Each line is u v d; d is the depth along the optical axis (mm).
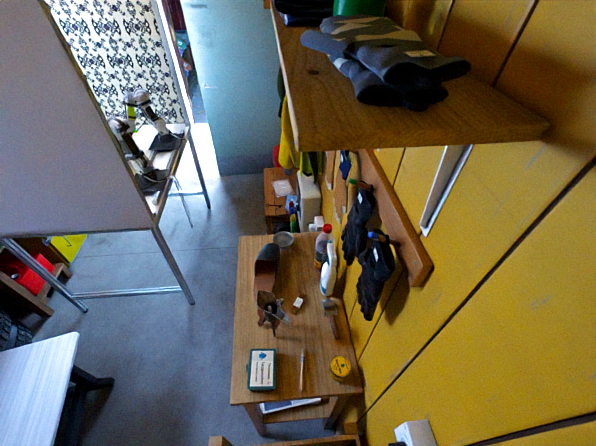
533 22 279
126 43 1820
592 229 238
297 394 936
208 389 1712
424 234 497
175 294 2166
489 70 334
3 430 1202
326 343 1054
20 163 1154
